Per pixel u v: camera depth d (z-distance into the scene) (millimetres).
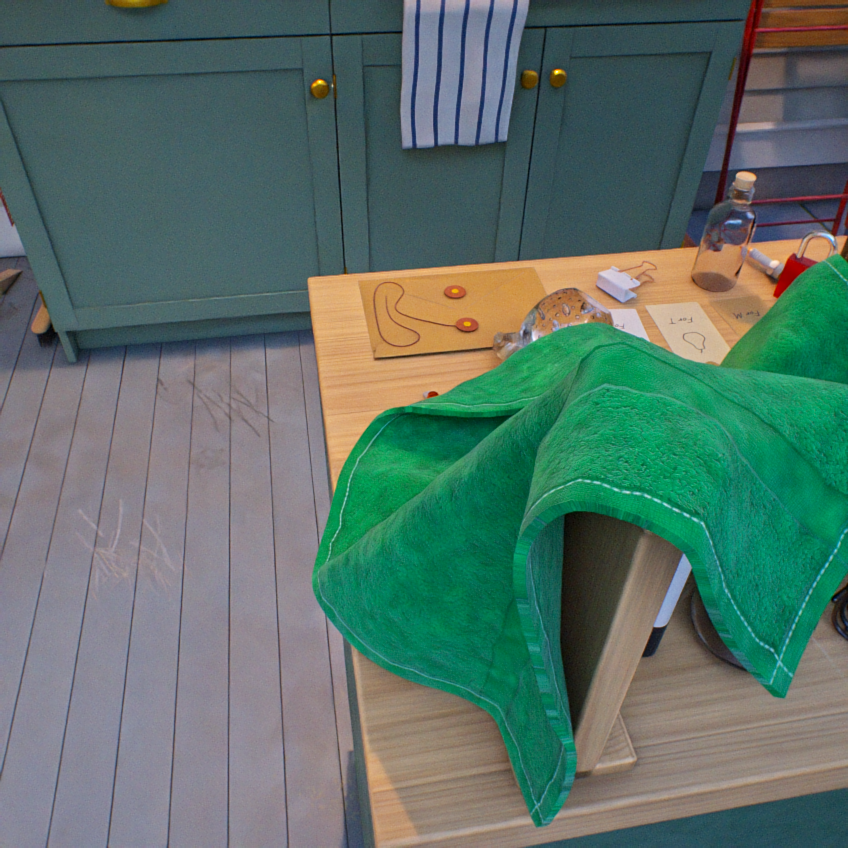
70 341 1820
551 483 236
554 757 337
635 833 421
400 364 612
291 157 1590
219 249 1704
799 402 269
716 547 222
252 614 1367
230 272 1747
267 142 1561
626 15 1505
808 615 253
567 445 247
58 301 1715
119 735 1210
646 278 707
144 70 1425
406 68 1440
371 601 395
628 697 415
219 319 1899
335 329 643
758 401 265
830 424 265
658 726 403
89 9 1343
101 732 1210
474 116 1515
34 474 1594
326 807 1136
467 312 659
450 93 1483
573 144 1678
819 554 258
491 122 1541
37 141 1484
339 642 1331
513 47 1451
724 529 228
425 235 1768
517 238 1807
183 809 1130
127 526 1502
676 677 424
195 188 1600
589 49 1537
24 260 2168
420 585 370
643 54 1570
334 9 1409
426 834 364
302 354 1893
